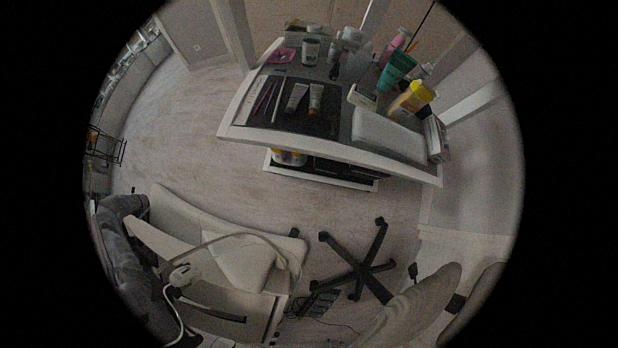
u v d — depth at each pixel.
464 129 0.310
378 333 0.079
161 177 0.588
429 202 0.601
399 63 0.132
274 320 0.269
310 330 0.487
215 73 0.745
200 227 0.458
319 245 0.613
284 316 0.512
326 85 0.230
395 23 0.210
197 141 0.649
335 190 0.659
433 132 0.188
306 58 0.209
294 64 0.240
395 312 0.093
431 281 0.107
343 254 0.510
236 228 0.488
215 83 0.725
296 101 0.201
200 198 0.603
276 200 0.634
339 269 0.596
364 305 0.548
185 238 0.439
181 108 0.679
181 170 0.614
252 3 0.210
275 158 0.556
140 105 0.660
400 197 0.678
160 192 0.454
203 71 0.751
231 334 0.187
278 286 0.334
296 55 0.248
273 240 0.483
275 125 0.209
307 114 0.216
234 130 0.199
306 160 0.576
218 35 0.432
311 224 0.627
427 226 0.557
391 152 0.211
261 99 0.216
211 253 0.367
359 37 0.175
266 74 0.231
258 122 0.208
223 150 0.652
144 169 0.571
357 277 0.473
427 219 0.578
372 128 0.201
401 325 0.064
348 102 0.230
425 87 0.113
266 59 0.231
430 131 0.198
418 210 0.675
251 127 0.209
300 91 0.213
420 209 0.674
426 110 0.224
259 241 0.473
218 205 0.607
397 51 0.110
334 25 0.387
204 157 0.638
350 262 0.496
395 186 0.686
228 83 0.727
